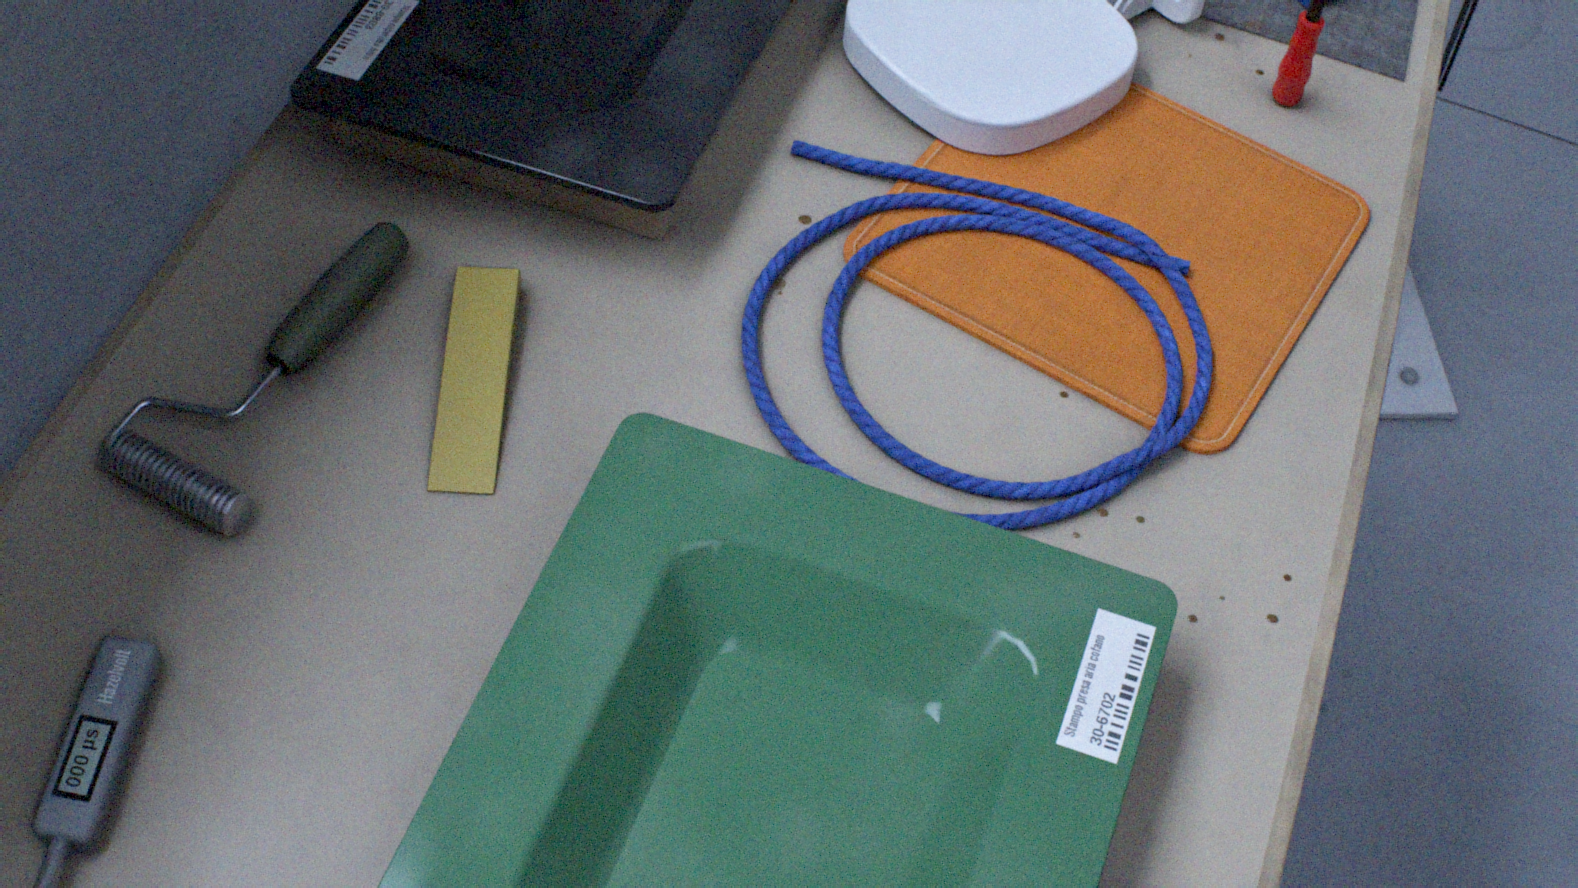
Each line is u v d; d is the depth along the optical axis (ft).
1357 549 6.434
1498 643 6.232
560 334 3.090
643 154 3.113
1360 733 5.989
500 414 2.955
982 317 3.155
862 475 2.957
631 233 3.236
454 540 2.834
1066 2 3.551
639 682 2.561
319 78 3.183
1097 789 2.459
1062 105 3.365
